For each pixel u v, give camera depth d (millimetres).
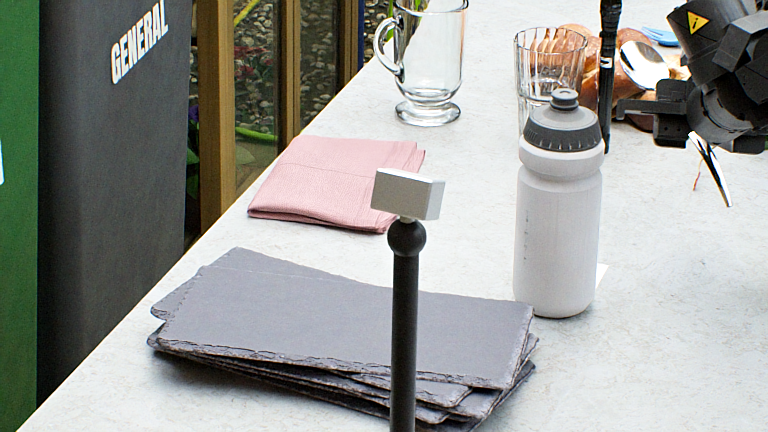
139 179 2907
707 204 2214
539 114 1940
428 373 1828
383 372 1832
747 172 2284
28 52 2493
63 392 1864
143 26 2821
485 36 2613
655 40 2594
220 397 1862
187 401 1855
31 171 2562
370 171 2245
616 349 1947
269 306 1920
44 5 2583
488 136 2354
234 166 3334
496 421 1835
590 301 2001
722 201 2221
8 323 2577
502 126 2378
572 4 2714
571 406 1859
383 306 1923
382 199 1525
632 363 1925
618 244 2131
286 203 2156
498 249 2117
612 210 2198
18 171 2526
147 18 2825
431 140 2342
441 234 2143
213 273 1971
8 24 2429
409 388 1589
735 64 1846
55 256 2741
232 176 3331
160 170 2977
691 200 2221
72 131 2669
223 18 3189
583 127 1921
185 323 1891
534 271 1973
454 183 2247
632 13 2690
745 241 2141
